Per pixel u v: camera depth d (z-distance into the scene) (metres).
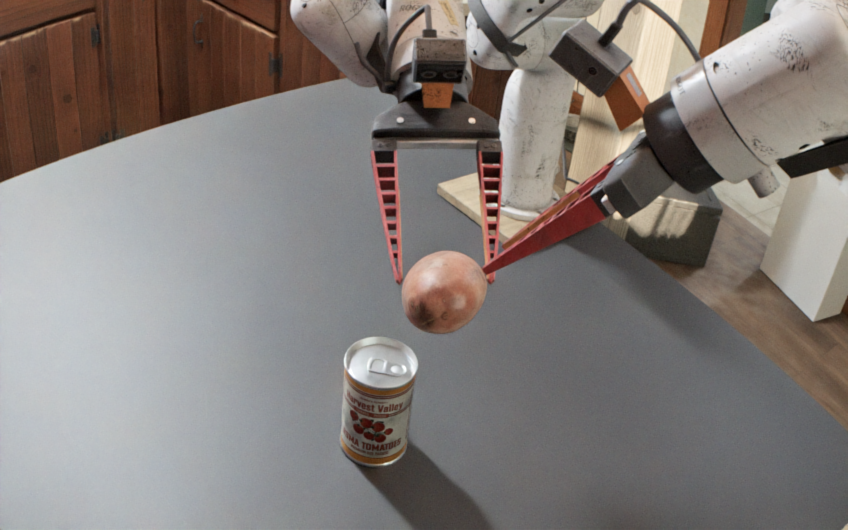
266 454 0.893
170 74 2.543
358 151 1.316
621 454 0.928
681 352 1.053
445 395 0.966
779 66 0.370
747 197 3.092
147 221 1.158
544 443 0.930
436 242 1.160
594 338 1.053
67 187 1.216
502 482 0.890
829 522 0.887
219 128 1.349
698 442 0.950
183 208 1.182
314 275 1.092
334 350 1.002
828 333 2.548
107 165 1.261
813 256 2.467
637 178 0.458
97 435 0.895
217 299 1.050
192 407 0.929
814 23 0.344
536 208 1.190
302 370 0.977
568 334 1.053
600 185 0.490
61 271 1.077
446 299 0.605
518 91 1.066
